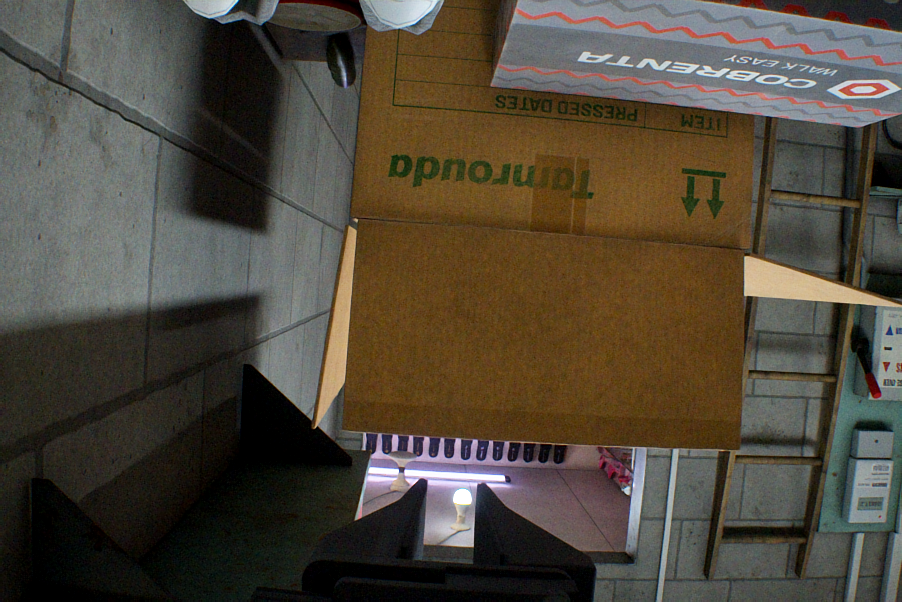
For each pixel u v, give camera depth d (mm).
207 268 850
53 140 451
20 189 415
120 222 578
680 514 2690
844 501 2693
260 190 1109
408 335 704
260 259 1149
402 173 721
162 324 702
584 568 187
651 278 727
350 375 696
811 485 2718
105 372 566
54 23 434
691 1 437
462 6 720
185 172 739
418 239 717
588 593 187
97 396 552
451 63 721
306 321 1709
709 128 737
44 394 463
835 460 2701
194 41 723
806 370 2707
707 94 648
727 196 740
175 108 688
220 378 943
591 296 721
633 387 712
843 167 2700
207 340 870
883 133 2708
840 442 2700
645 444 705
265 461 1050
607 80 636
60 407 487
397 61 719
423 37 719
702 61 554
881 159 2709
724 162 739
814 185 2695
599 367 712
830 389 2609
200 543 714
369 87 718
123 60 551
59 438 487
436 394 699
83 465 529
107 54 520
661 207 735
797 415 2708
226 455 994
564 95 728
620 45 537
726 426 713
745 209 741
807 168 2692
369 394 695
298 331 1596
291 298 1474
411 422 694
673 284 728
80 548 443
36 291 445
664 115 734
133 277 616
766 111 685
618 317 720
